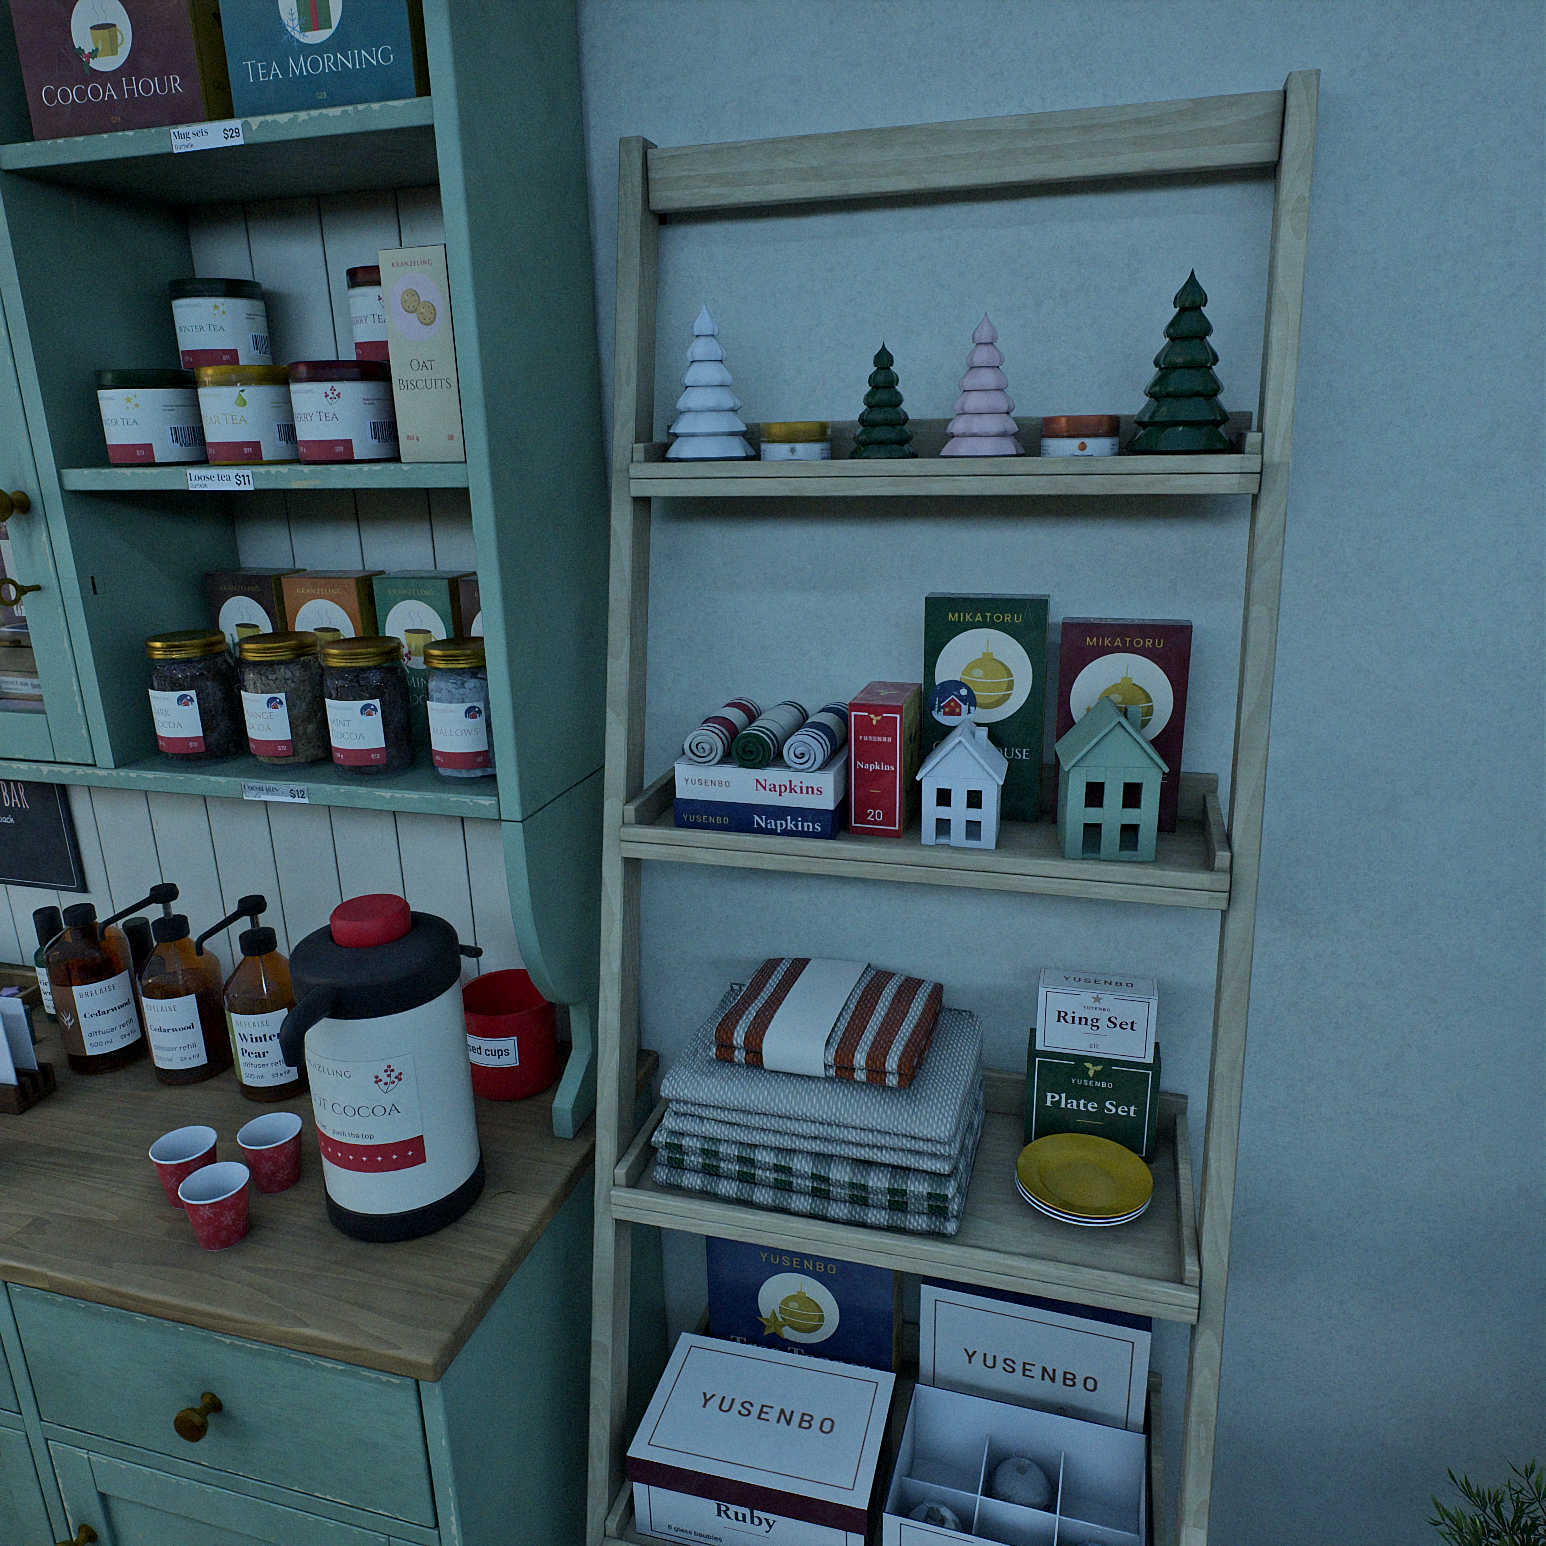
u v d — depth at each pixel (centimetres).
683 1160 110.9
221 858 144.1
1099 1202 106.3
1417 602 100.4
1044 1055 113.6
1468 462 96.3
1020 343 103.5
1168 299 99.2
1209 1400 96.9
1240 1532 133.0
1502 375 93.9
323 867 139.9
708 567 117.9
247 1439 103.7
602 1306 112.5
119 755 116.3
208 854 144.5
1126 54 95.0
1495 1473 121.8
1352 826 107.3
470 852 133.1
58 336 106.8
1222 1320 96.1
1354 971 111.0
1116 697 103.4
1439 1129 113.1
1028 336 103.2
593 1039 121.9
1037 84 97.4
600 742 119.0
